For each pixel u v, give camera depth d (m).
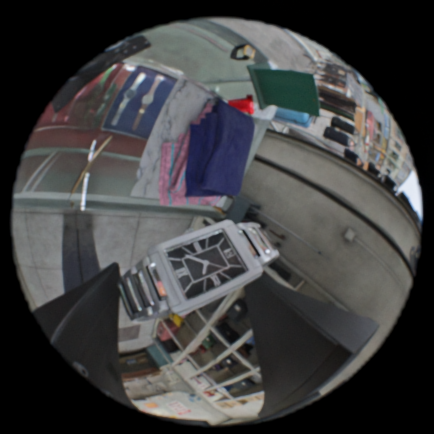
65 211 0.914
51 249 0.904
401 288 0.557
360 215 1.150
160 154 0.309
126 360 2.500
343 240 1.155
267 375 0.053
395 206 0.681
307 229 1.398
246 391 1.452
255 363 1.611
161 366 2.654
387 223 0.752
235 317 1.514
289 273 1.395
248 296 0.085
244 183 1.881
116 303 0.069
